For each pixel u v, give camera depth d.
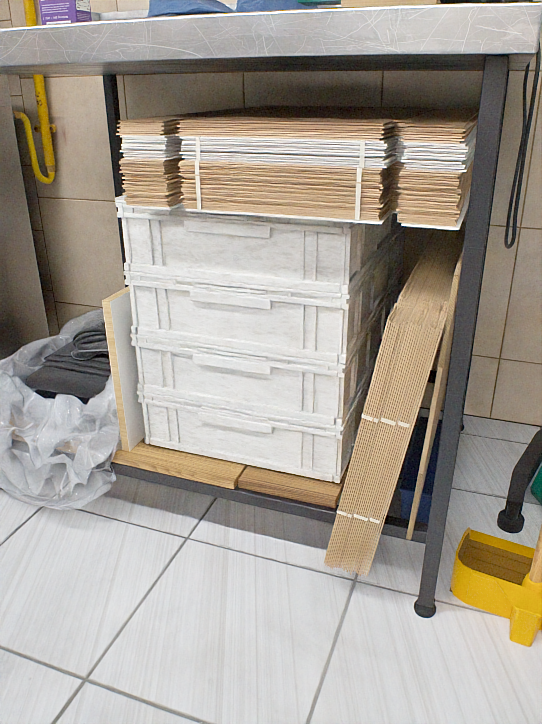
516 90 1.284
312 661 0.933
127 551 1.160
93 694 0.881
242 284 0.967
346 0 0.681
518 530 1.193
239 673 0.914
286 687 0.892
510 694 0.874
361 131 0.766
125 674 0.912
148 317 1.066
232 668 0.922
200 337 1.037
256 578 1.095
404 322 0.778
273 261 0.941
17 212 1.597
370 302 1.140
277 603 1.041
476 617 1.007
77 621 1.005
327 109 1.190
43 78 1.619
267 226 0.910
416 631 0.983
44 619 1.008
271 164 0.816
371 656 0.940
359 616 1.013
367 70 1.372
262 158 0.824
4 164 1.529
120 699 0.874
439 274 0.975
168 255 1.002
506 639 0.964
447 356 0.952
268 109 1.199
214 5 1.090
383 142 0.755
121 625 0.998
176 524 1.232
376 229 1.080
